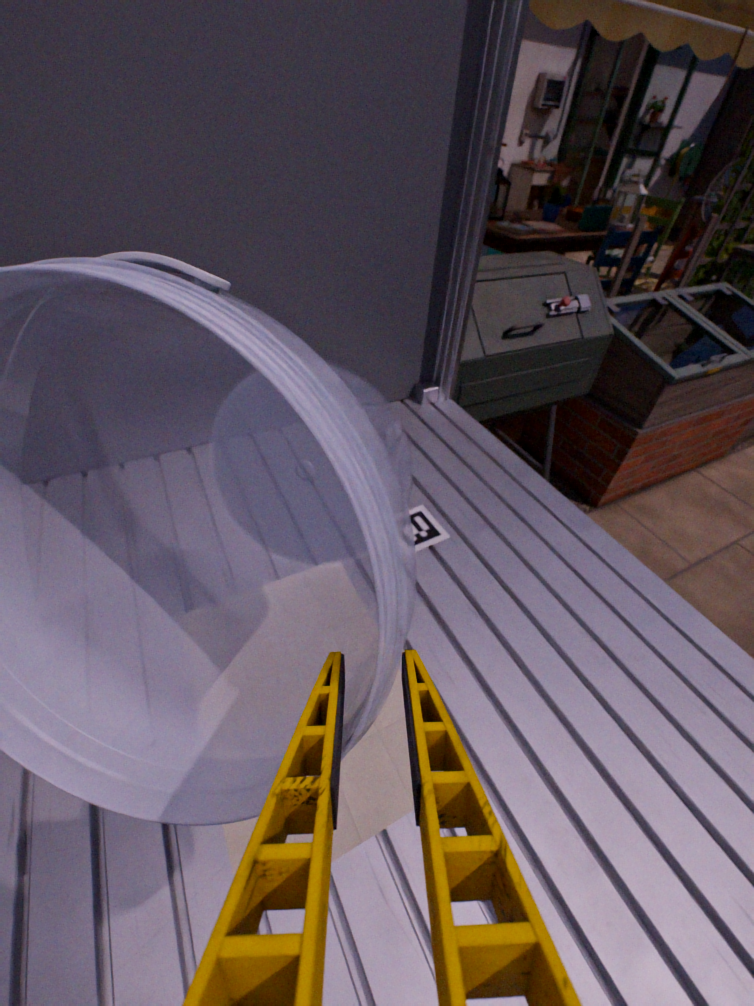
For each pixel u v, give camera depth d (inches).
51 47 16.00
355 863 13.94
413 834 14.60
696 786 16.14
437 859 3.57
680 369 58.77
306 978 2.86
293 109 20.61
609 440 68.31
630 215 113.79
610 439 68.10
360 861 13.99
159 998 11.54
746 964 12.97
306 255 25.20
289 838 14.31
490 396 44.19
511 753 16.65
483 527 25.59
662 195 233.10
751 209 77.75
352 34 19.84
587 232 108.11
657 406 61.41
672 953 12.78
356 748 16.45
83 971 11.80
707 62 194.31
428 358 34.53
